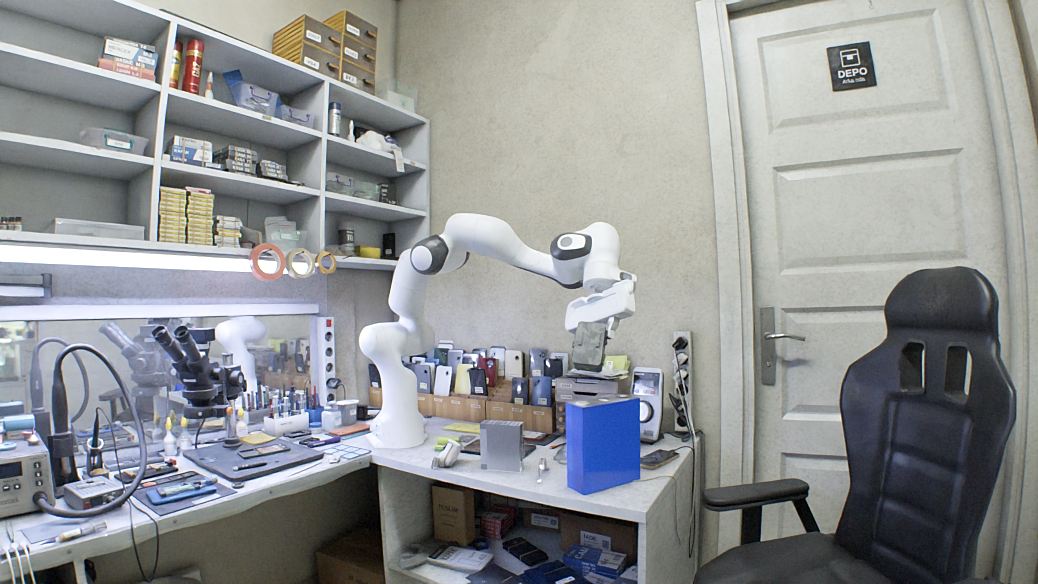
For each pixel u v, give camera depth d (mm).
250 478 1117
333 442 1465
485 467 1236
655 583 1003
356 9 2045
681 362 1440
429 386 1874
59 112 1072
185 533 1327
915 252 1221
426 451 1398
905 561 912
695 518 1382
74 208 1117
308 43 1577
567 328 1187
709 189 1491
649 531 958
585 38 1729
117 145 1063
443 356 1990
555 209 1781
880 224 1273
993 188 1102
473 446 1414
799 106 1396
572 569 1213
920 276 982
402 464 1297
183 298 1387
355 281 2024
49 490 807
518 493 1099
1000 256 1093
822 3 1345
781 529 1390
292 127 1514
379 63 2172
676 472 1170
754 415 1428
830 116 1350
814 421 1353
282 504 1646
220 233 1312
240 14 1559
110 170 1131
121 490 882
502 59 1925
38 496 774
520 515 1691
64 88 1026
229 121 1401
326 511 1812
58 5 970
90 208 1155
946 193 1174
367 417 1787
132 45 1088
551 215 1789
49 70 926
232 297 1534
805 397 1373
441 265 1317
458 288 2010
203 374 1166
